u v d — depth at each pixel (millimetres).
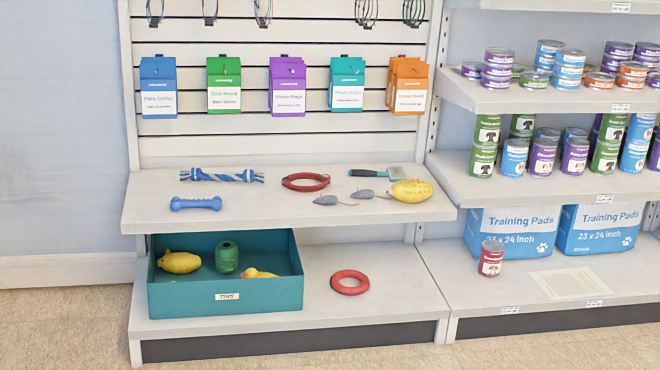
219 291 1960
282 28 2035
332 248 2387
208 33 2002
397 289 2177
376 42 2120
